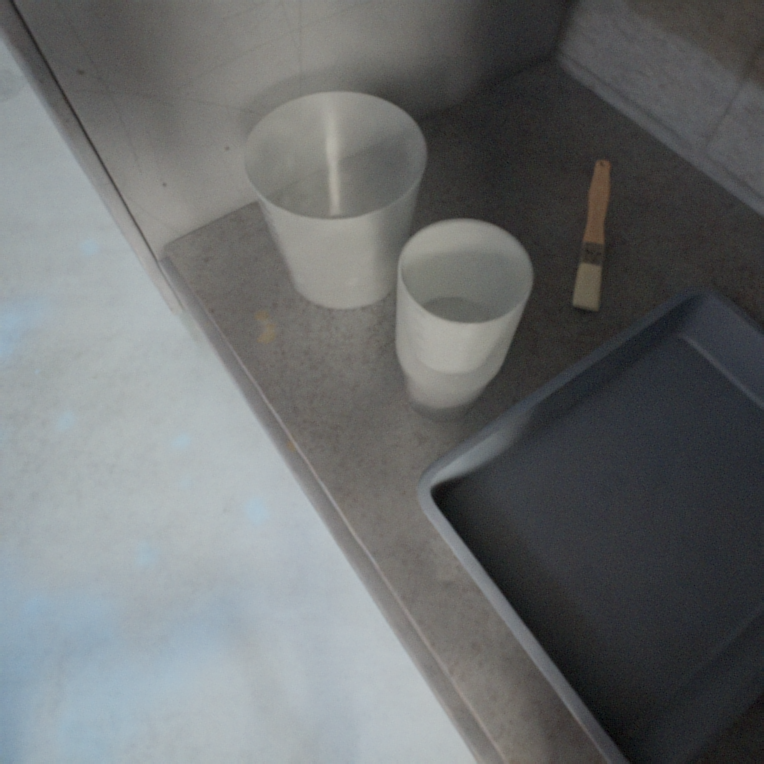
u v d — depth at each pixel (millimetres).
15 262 922
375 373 561
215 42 506
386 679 635
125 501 734
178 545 707
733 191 728
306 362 568
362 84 639
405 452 522
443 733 610
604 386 548
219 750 605
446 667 438
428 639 448
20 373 825
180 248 639
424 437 529
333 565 694
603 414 534
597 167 681
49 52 437
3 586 685
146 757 602
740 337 526
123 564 696
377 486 507
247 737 610
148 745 607
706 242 637
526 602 456
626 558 472
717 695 388
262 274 621
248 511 726
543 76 778
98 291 893
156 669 642
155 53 483
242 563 696
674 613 452
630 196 671
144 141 537
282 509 727
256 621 665
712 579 463
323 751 603
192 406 797
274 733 612
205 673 639
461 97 752
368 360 569
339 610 669
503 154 707
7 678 639
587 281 595
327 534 712
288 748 605
